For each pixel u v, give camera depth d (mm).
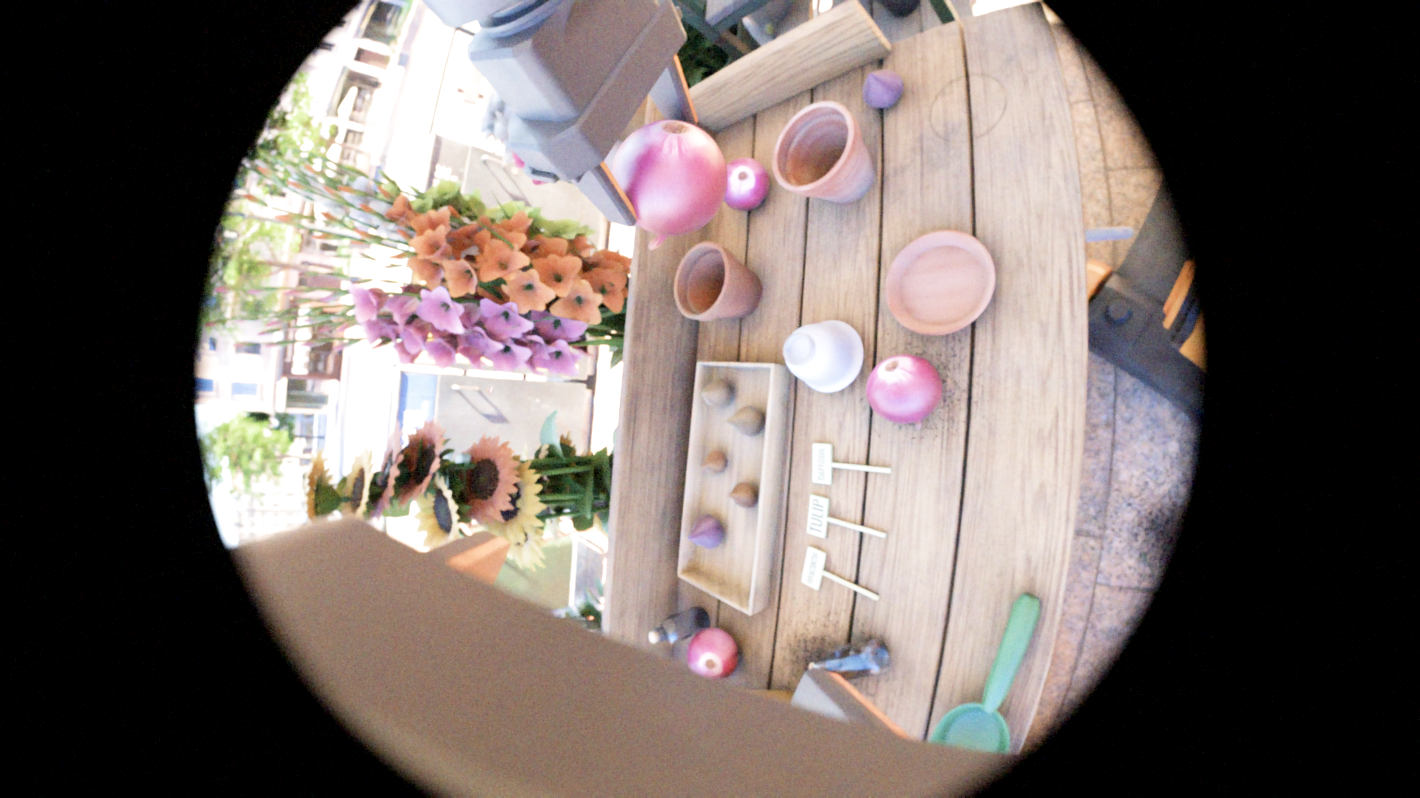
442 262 528
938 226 475
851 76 566
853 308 544
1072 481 366
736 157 713
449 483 607
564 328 714
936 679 435
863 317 533
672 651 717
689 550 682
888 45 518
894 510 486
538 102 188
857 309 540
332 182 510
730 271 574
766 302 643
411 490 573
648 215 264
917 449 474
